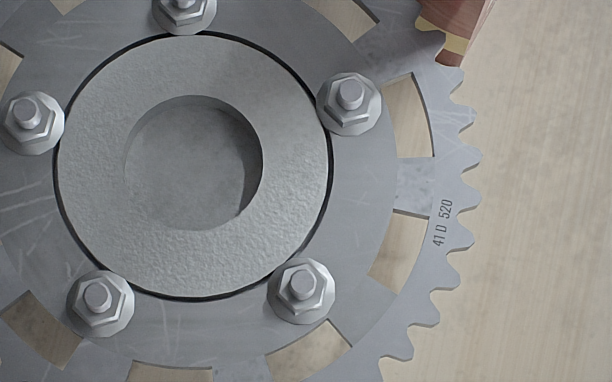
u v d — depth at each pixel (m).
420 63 0.670
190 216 0.666
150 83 0.664
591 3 0.733
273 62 0.669
